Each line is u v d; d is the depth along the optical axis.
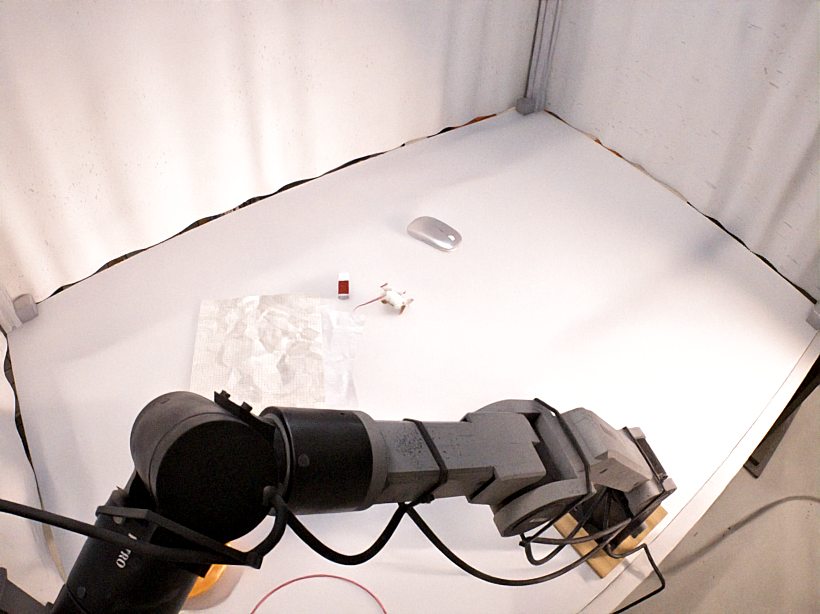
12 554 0.494
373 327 0.911
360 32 1.018
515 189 1.183
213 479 0.216
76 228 0.899
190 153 0.976
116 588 0.199
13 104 0.676
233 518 0.222
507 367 0.864
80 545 0.632
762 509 1.483
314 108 1.068
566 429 0.411
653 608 1.302
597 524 0.664
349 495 0.270
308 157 1.148
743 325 0.936
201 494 0.213
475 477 0.331
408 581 0.638
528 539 0.406
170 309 0.926
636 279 1.007
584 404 0.819
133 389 0.811
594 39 1.194
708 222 1.146
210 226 1.077
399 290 0.969
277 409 0.270
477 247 1.050
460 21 1.139
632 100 1.203
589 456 0.405
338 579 0.637
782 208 0.978
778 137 0.913
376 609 0.612
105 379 0.820
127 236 0.996
